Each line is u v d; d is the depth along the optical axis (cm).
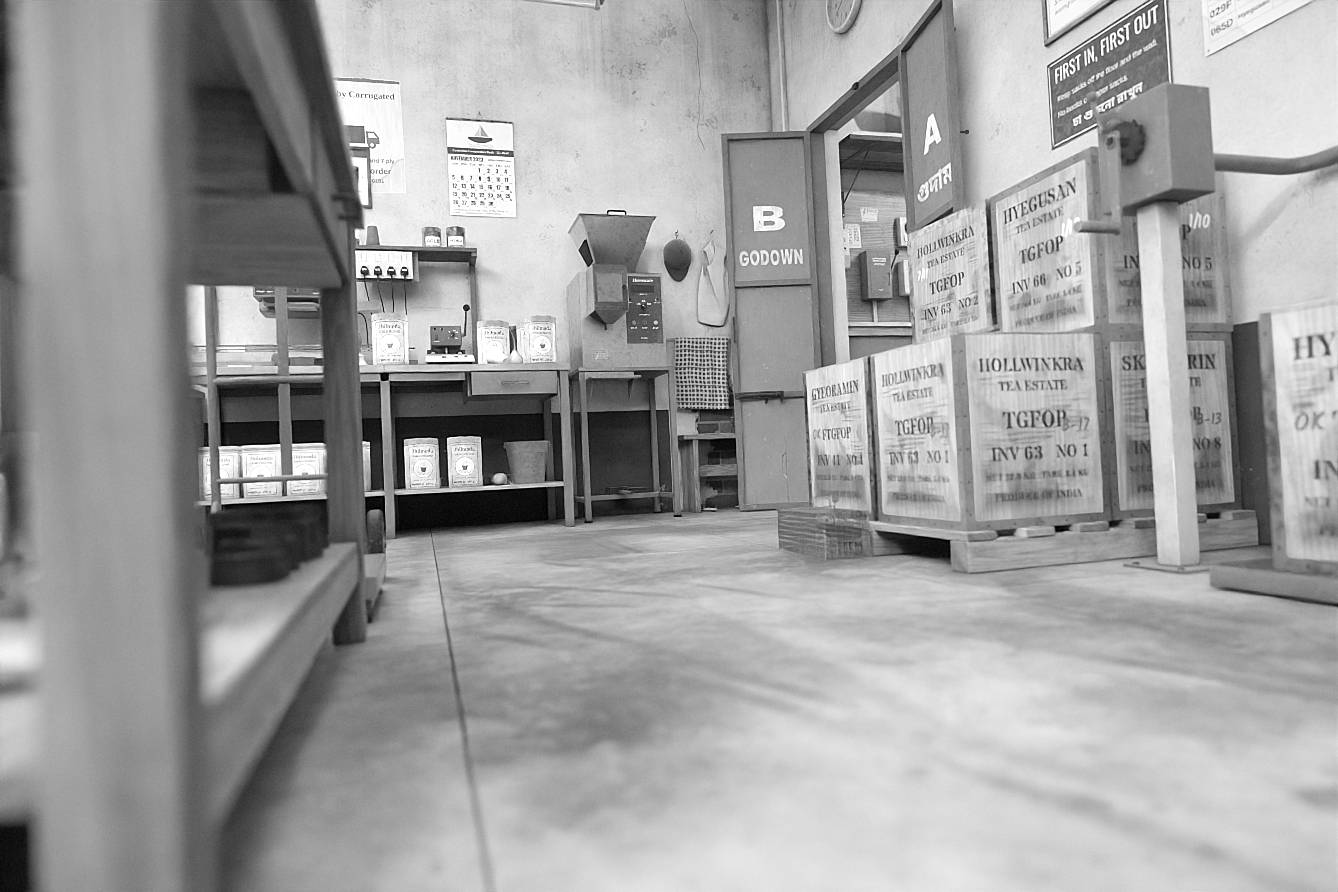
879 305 538.9
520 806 75.1
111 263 37.6
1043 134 300.5
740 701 104.3
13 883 65.0
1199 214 225.9
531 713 103.3
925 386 217.9
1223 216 227.9
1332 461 146.8
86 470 37.0
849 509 251.5
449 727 99.3
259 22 70.5
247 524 125.1
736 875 60.9
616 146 495.3
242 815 76.1
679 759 85.0
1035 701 98.7
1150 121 190.0
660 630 150.3
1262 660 111.9
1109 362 217.1
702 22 513.6
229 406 432.0
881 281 529.3
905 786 75.5
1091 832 65.0
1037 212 238.4
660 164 502.6
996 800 71.7
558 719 99.9
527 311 477.0
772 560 243.6
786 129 501.3
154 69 38.4
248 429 434.1
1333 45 205.6
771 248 471.5
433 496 458.8
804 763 82.3
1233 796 70.3
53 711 36.3
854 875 60.1
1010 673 111.3
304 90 99.9
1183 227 224.5
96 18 37.8
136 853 37.0
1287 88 216.7
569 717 100.5
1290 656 113.2
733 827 68.8
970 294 268.0
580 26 491.8
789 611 162.8
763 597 180.5
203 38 89.3
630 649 136.1
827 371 269.8
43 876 36.1
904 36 381.6
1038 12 300.6
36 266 36.8
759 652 129.9
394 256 432.9
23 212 36.8
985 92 329.7
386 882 62.4
